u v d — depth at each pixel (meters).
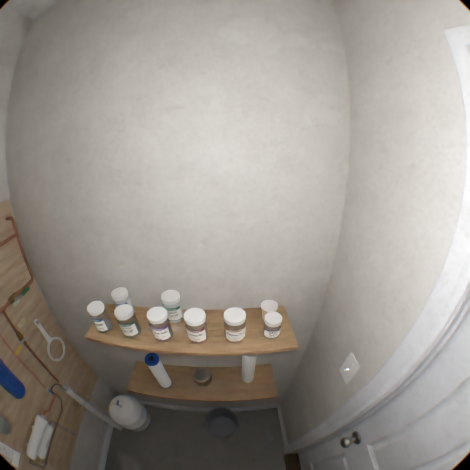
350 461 0.285
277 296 0.696
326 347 0.645
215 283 0.660
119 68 0.383
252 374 0.748
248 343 0.553
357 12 0.229
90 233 0.570
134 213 0.556
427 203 0.253
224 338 0.573
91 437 0.553
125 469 0.484
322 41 0.373
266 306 0.672
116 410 0.803
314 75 0.424
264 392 0.716
